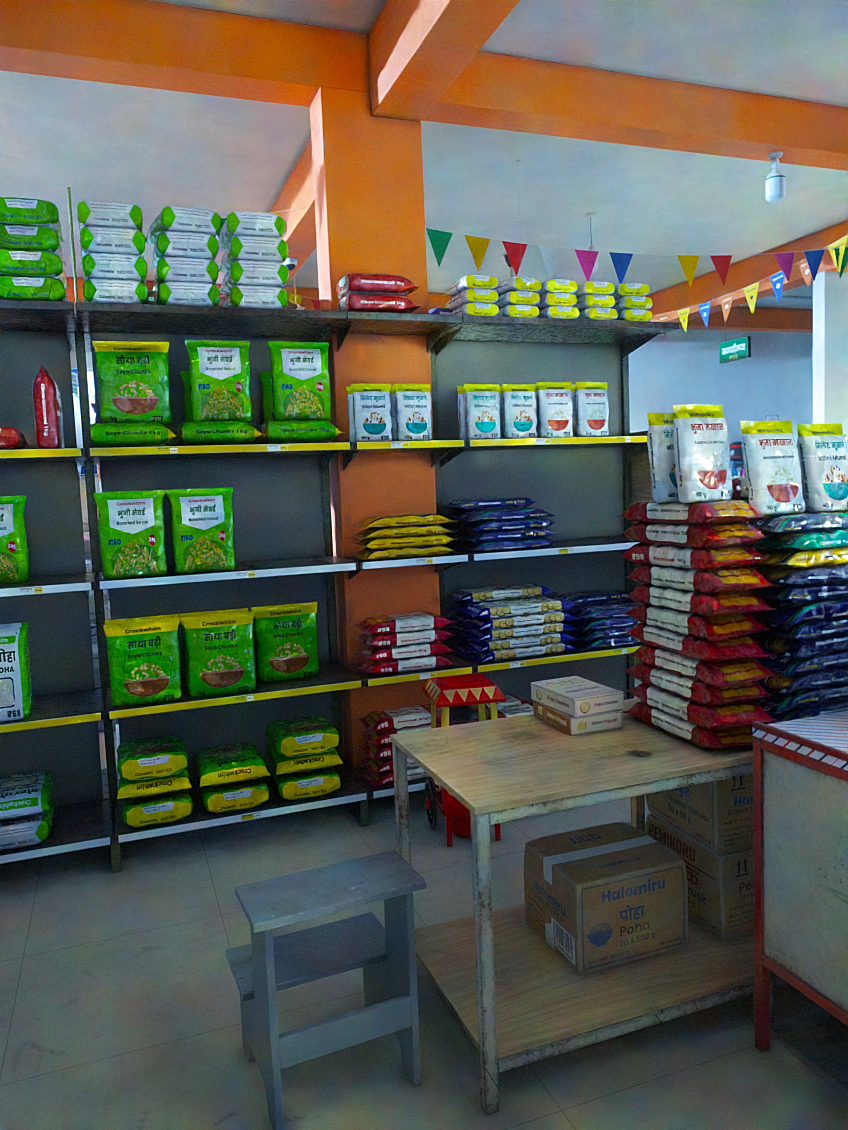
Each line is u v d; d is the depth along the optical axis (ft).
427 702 12.586
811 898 6.043
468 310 11.345
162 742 10.811
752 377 34.538
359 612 12.120
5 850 9.837
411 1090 6.353
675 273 26.276
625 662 14.137
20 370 10.656
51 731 11.069
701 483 6.757
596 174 17.388
